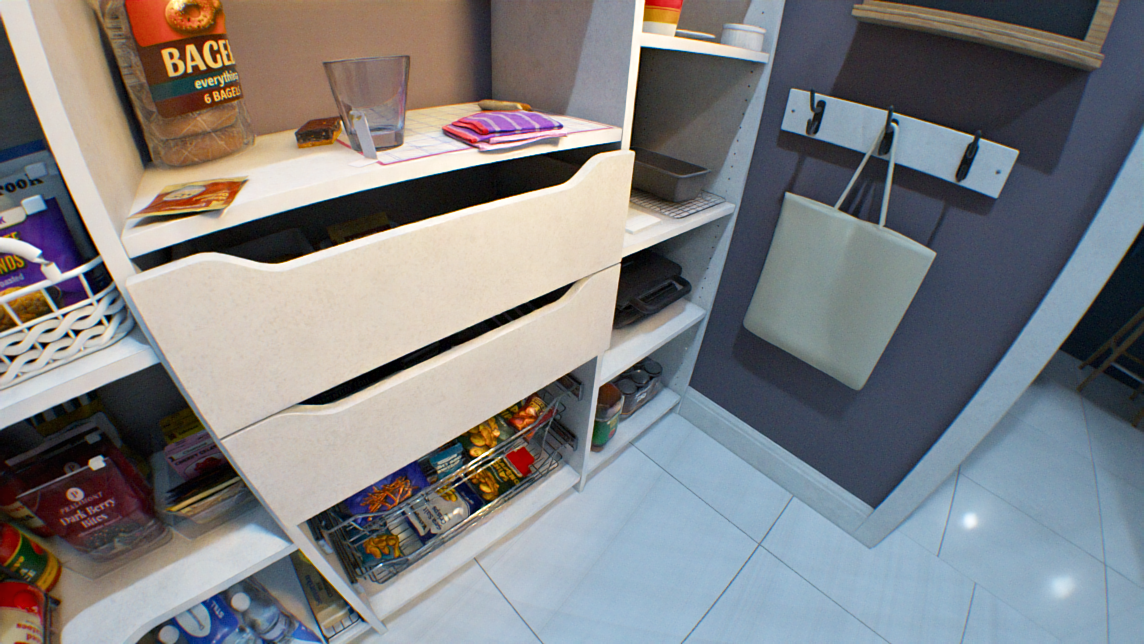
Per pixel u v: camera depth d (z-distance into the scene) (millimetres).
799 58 770
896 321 772
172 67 367
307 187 362
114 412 555
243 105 532
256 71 522
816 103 770
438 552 937
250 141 538
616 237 691
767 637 858
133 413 580
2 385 252
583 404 987
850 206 815
